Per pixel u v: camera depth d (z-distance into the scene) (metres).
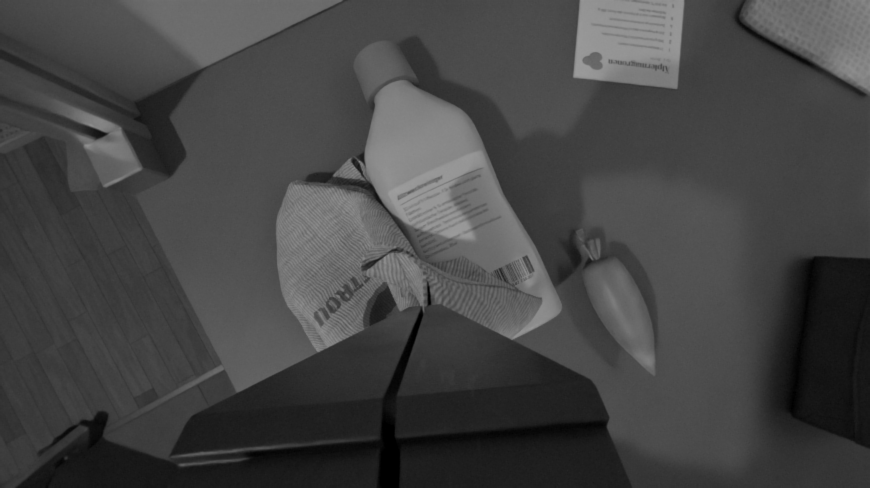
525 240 0.283
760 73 0.367
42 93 0.244
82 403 1.202
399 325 0.098
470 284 0.187
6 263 1.207
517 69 0.358
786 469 0.355
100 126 0.296
